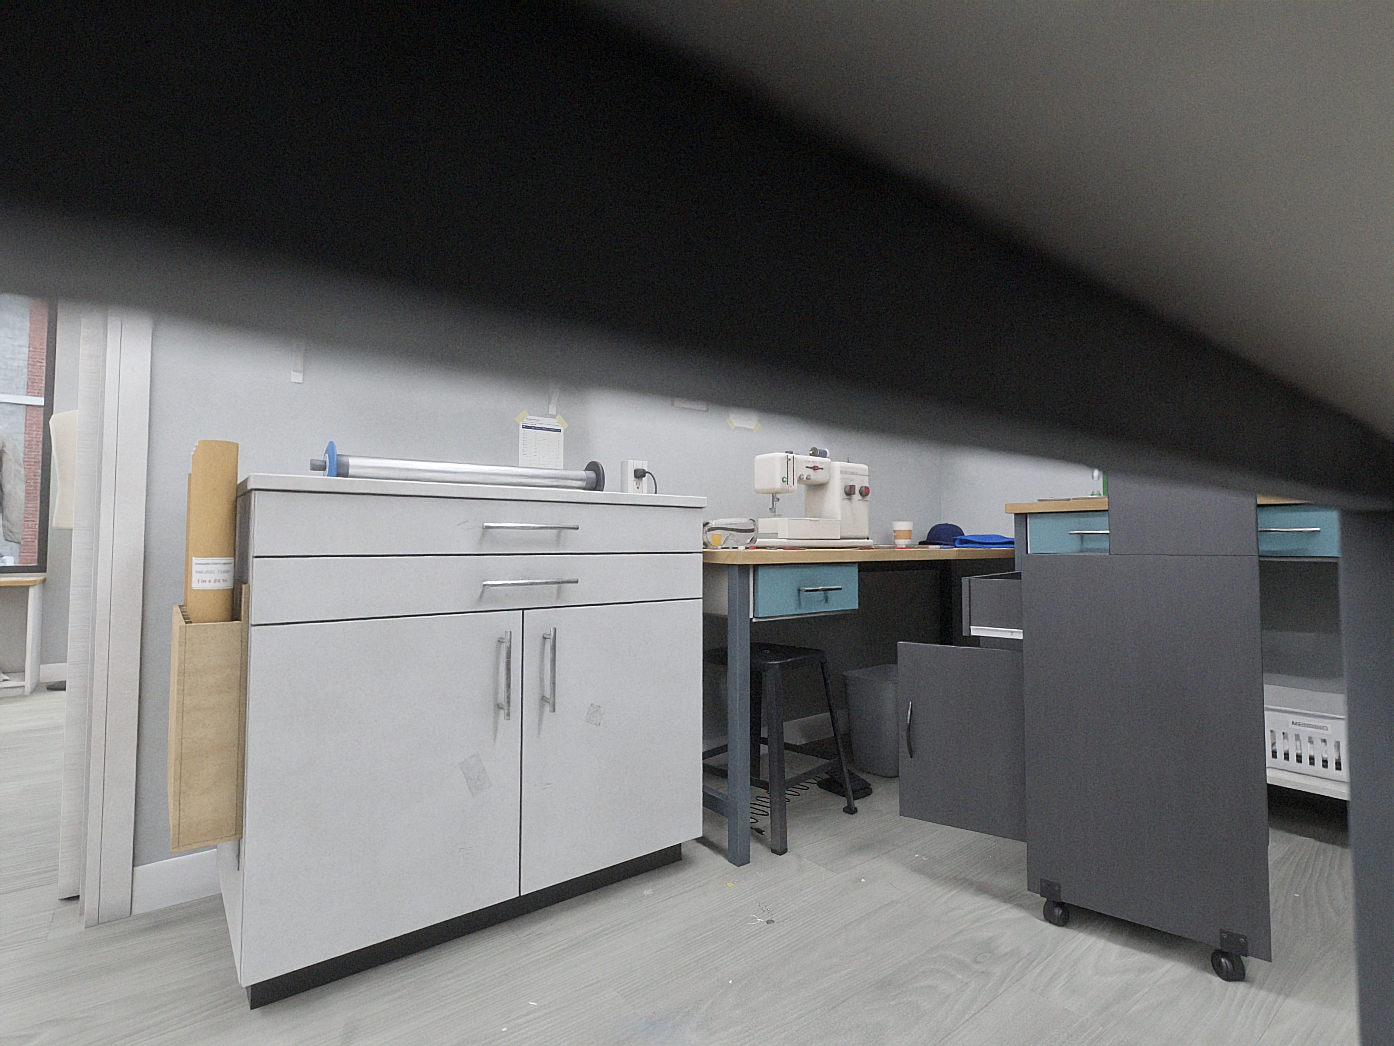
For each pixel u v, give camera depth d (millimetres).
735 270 91
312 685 1160
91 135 52
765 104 96
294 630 1146
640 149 82
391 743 1232
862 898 1502
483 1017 1124
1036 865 1414
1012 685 1472
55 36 51
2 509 3598
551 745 1421
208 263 57
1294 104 98
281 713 1131
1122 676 1331
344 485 1194
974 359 127
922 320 117
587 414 2138
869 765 2319
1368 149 110
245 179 58
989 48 87
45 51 50
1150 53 88
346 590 1196
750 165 94
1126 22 83
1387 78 93
